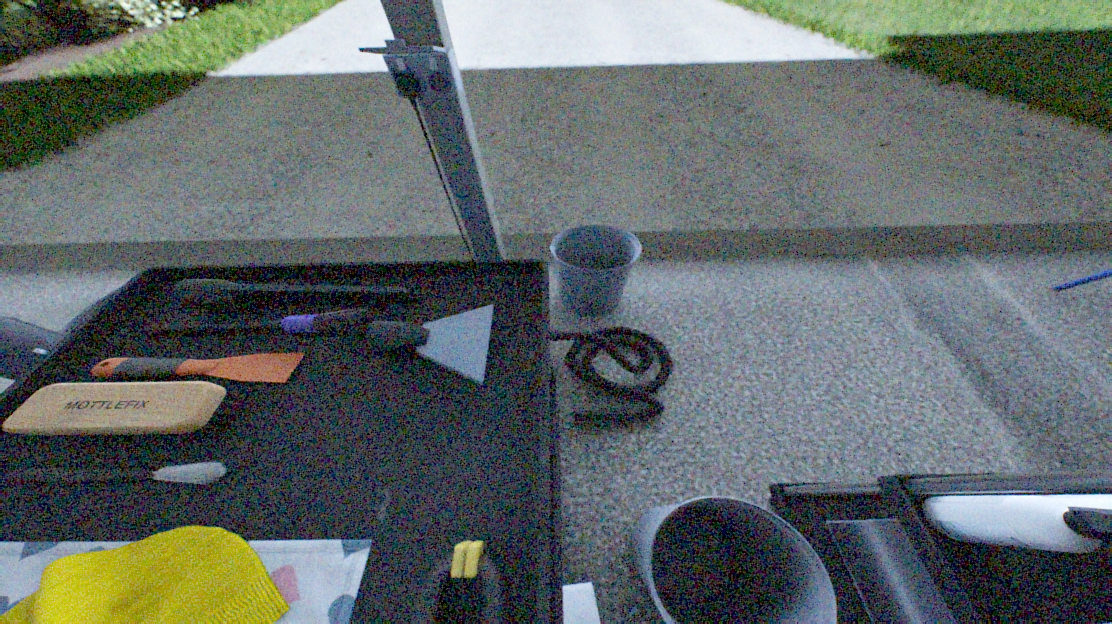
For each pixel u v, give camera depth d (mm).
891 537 803
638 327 1379
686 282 1537
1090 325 1336
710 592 840
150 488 267
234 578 227
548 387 293
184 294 356
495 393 313
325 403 311
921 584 746
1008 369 1220
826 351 1286
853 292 1476
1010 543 446
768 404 1155
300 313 382
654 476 1017
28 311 1512
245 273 405
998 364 1234
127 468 268
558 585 472
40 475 263
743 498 974
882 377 1211
